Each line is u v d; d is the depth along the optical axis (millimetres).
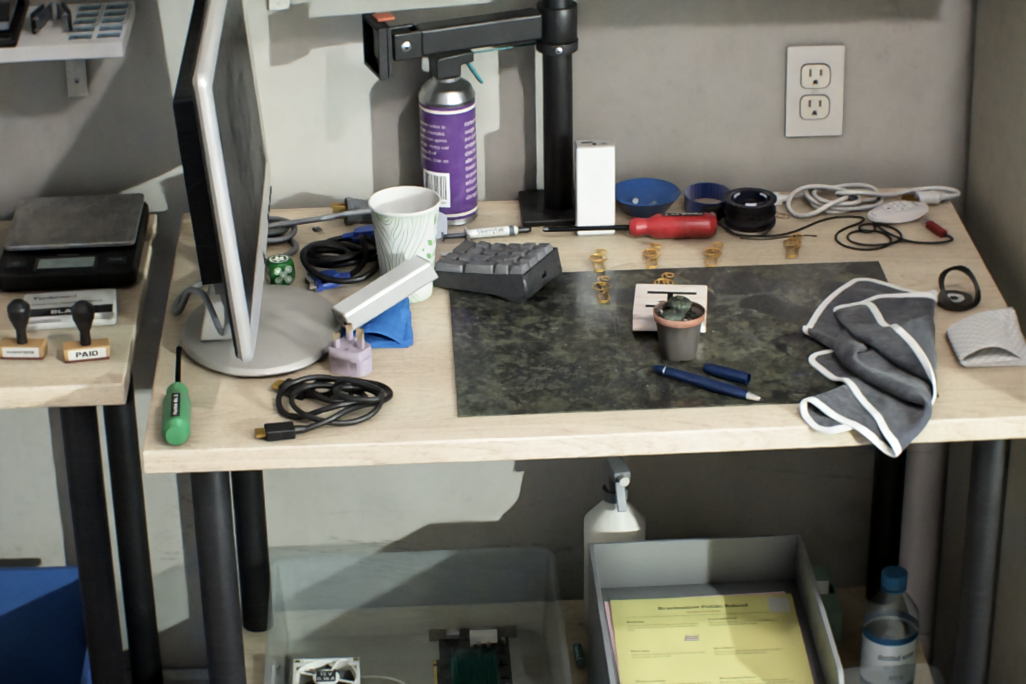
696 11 2875
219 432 2428
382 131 2922
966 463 3024
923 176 2980
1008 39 2718
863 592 3156
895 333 2511
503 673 2994
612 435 2411
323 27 2861
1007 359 2527
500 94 2909
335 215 2856
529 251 2707
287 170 2937
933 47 2908
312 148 2927
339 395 2437
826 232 2843
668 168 2960
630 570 2916
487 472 3128
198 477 2457
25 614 3070
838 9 2882
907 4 2883
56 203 2877
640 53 2895
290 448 2400
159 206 2949
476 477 3131
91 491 2627
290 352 2556
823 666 2742
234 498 3024
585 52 2891
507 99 2912
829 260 2772
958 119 2950
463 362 2553
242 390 2509
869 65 2914
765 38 2894
